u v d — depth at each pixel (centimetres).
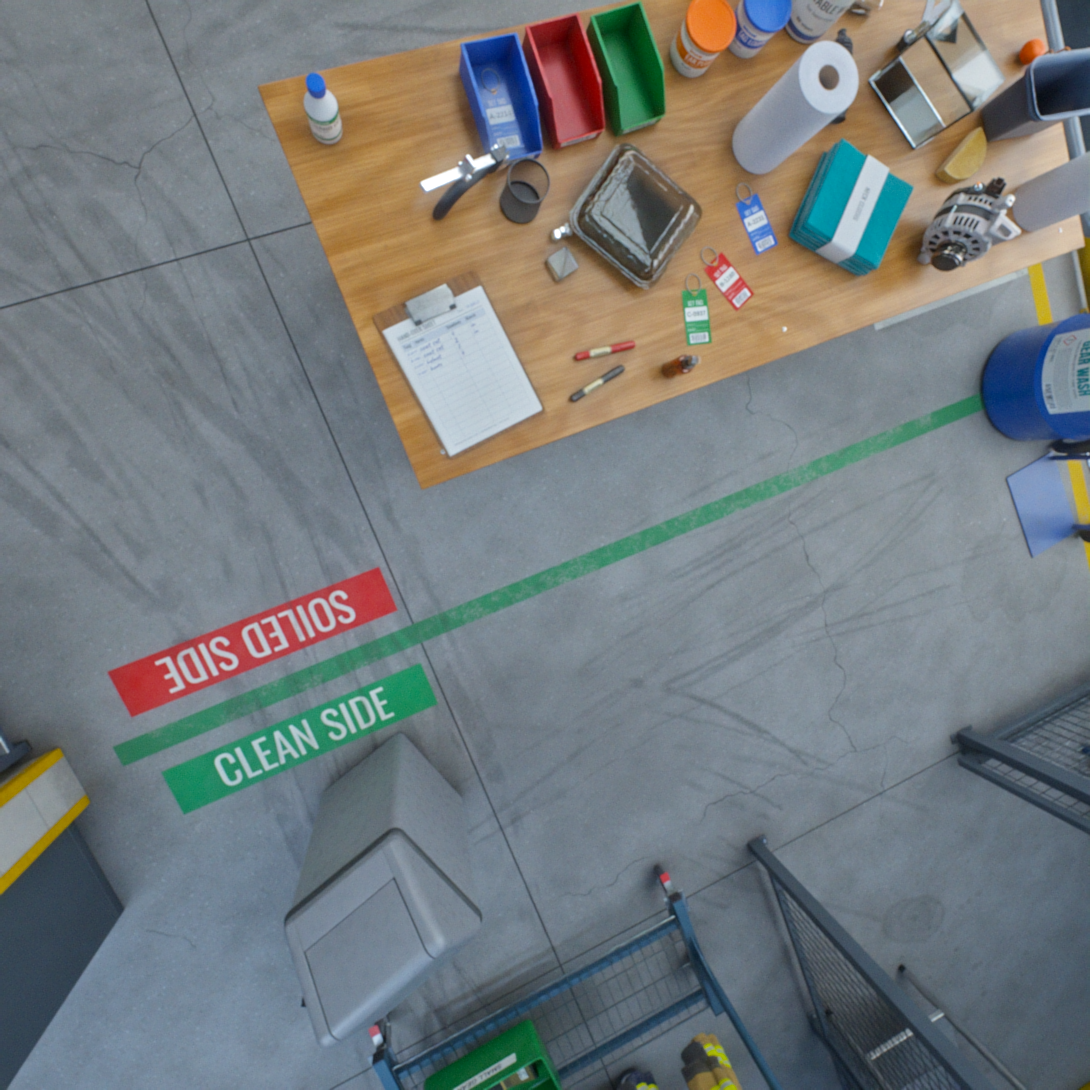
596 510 221.2
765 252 134.3
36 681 185.1
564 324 125.5
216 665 196.5
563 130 121.2
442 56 115.0
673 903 221.6
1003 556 266.7
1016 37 143.4
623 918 240.9
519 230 121.5
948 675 266.3
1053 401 227.5
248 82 182.2
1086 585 279.5
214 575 193.7
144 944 200.0
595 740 230.3
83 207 175.8
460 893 157.9
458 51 115.6
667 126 126.4
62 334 177.7
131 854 196.3
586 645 225.6
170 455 187.4
